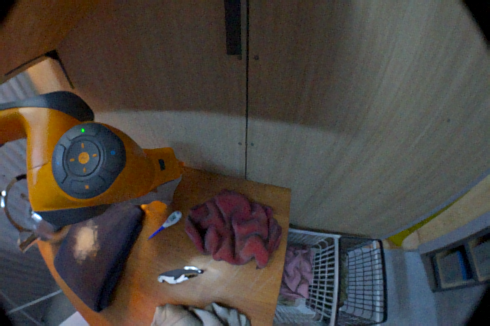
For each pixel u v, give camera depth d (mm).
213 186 447
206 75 245
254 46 188
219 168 462
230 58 212
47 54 183
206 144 393
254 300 241
